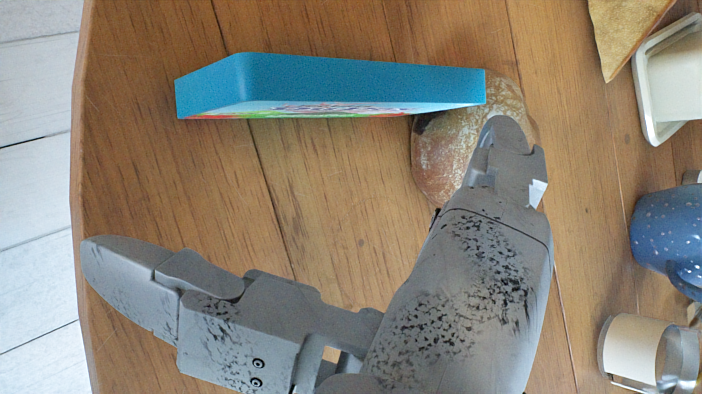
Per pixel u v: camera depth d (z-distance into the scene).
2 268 0.847
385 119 0.348
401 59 0.355
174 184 0.263
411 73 0.254
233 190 0.283
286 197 0.303
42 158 0.878
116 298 0.163
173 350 0.265
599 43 0.484
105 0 0.242
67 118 0.900
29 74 0.865
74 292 0.911
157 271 0.151
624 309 0.558
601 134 0.522
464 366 0.124
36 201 0.874
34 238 0.875
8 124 0.848
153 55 0.256
